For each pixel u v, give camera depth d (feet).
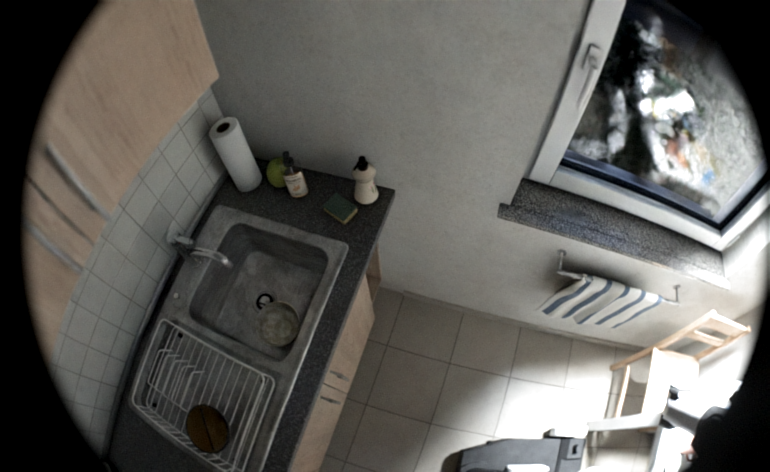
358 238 3.257
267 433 2.306
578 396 4.947
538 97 2.099
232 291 3.550
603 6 1.544
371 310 4.827
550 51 1.764
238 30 2.260
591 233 3.006
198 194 3.312
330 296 2.962
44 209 0.828
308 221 3.357
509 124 2.397
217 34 2.323
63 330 1.617
